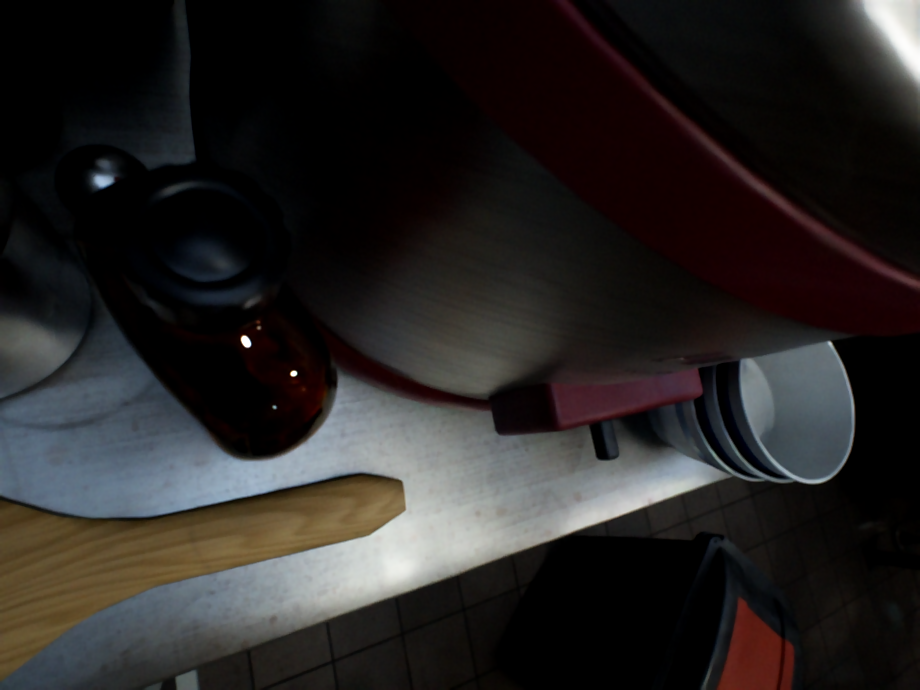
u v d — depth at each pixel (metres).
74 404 0.255
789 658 0.899
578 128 0.087
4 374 0.214
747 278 0.105
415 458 0.324
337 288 0.209
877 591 1.803
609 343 0.164
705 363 0.186
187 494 0.268
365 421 0.315
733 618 0.860
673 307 0.131
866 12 0.059
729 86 0.071
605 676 0.951
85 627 0.240
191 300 0.094
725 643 0.834
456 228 0.133
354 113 0.121
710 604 0.877
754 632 0.884
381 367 0.271
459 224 0.130
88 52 0.291
